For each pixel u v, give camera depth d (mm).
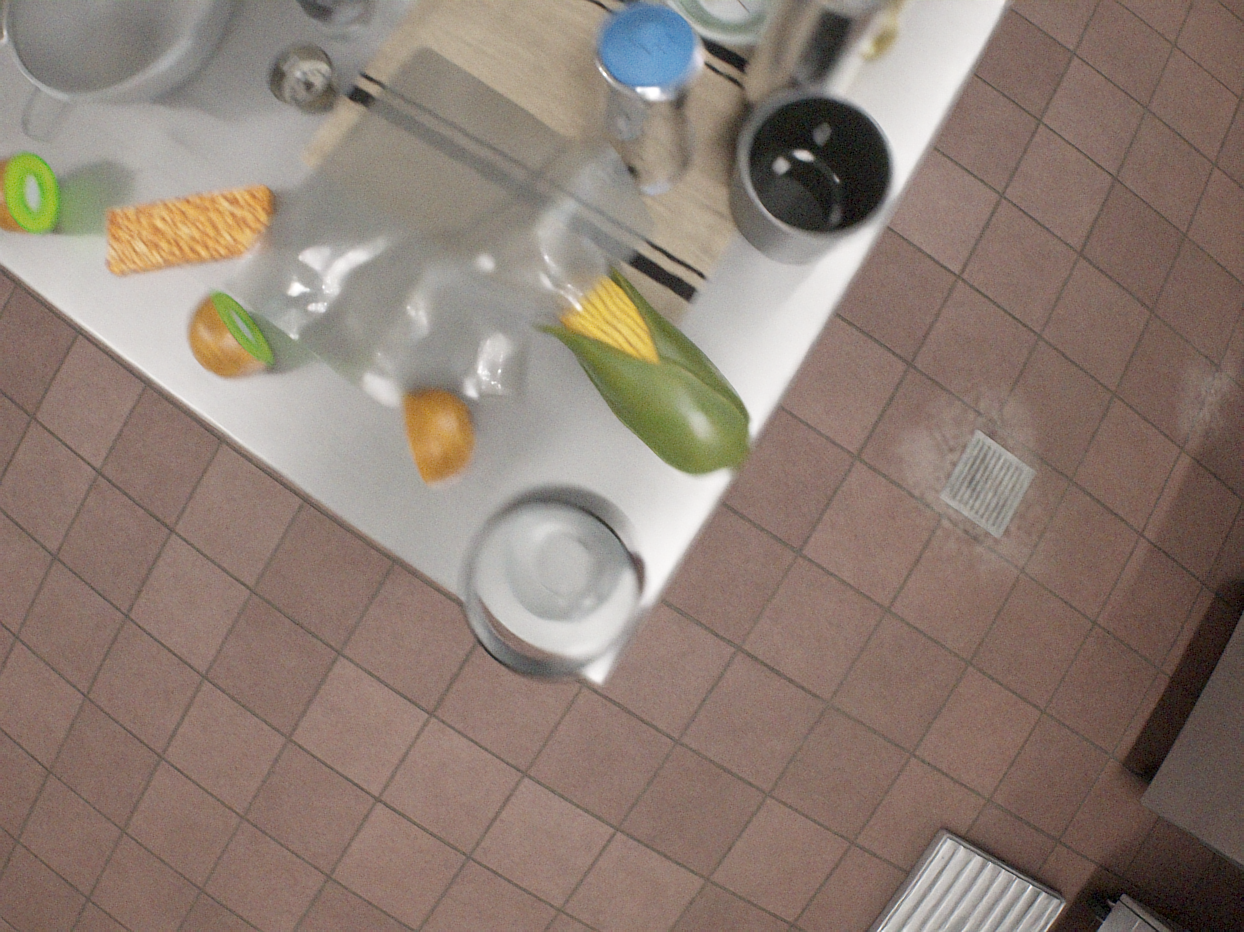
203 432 1336
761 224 410
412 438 401
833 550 1331
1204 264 1352
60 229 461
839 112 404
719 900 1308
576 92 463
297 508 1332
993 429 1339
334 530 1330
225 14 432
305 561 1328
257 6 466
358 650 1323
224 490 1332
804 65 374
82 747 1314
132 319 458
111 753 1314
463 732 1318
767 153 451
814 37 348
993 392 1342
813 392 1341
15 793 1309
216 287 459
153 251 445
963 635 1326
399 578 1328
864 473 1336
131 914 1301
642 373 398
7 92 464
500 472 455
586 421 457
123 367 1341
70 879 1303
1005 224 1353
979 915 1301
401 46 464
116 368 1340
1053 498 1335
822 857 1311
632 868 1310
